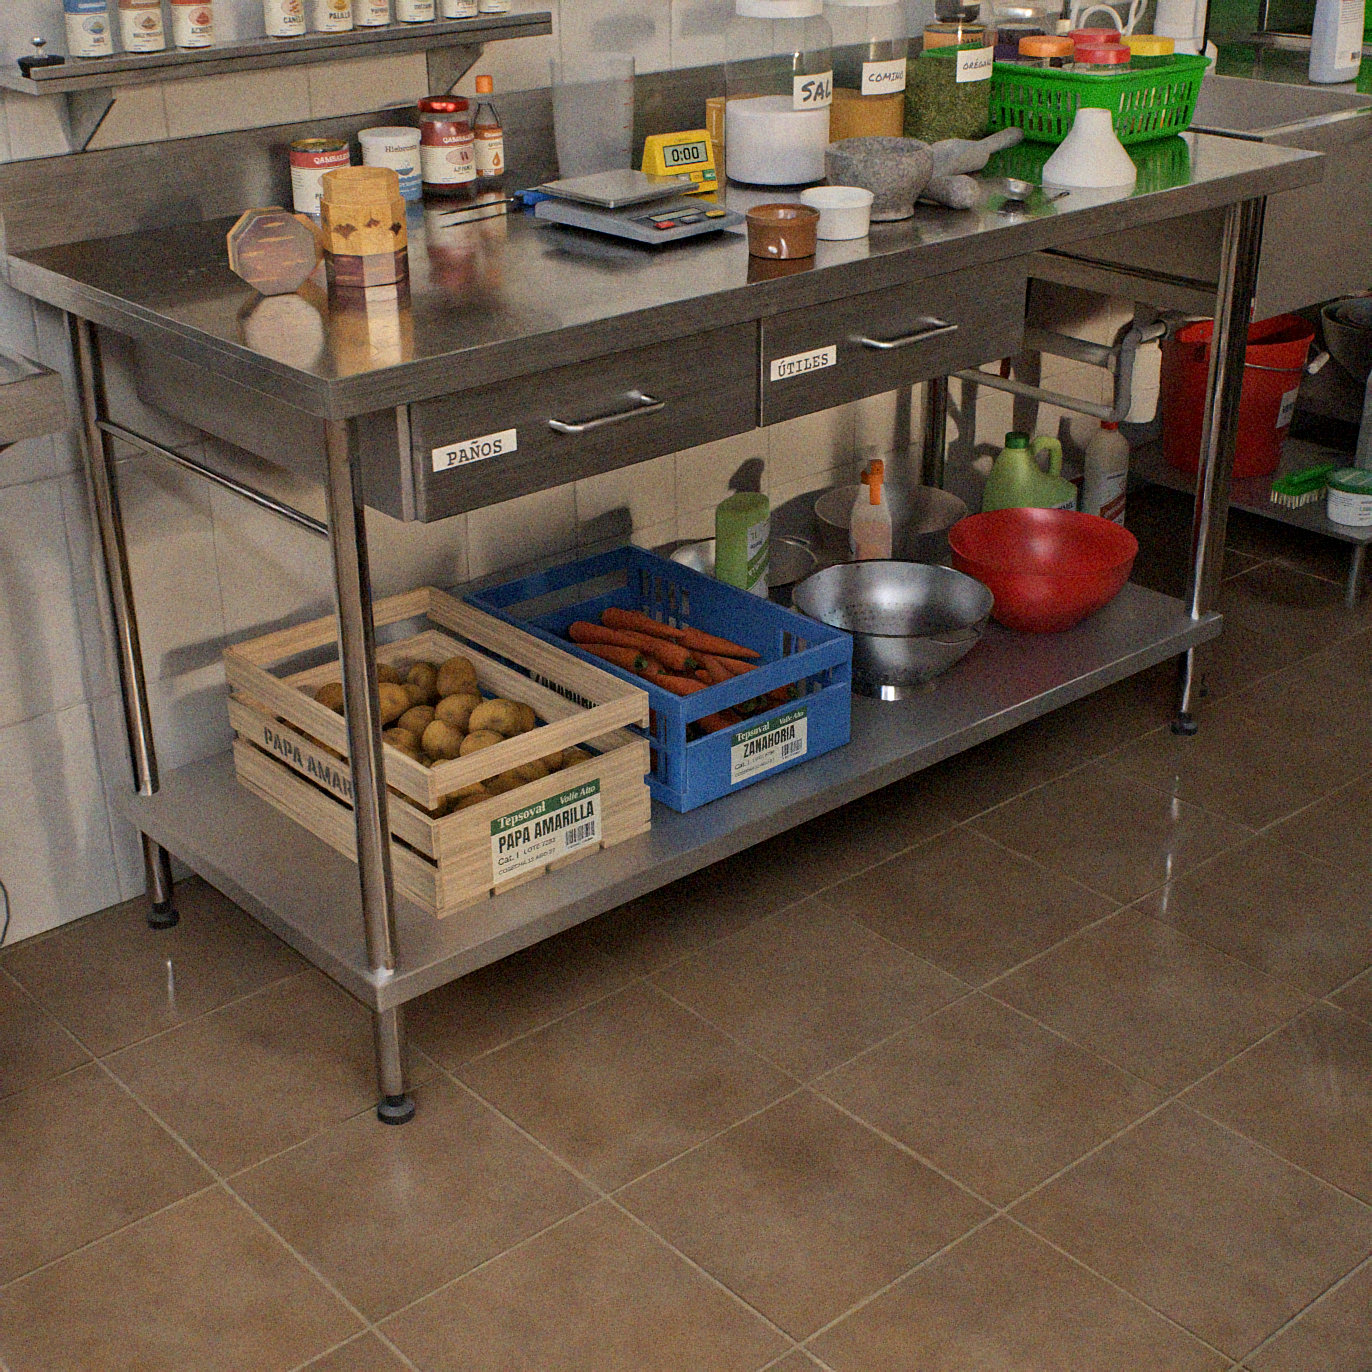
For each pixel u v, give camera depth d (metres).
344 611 2.039
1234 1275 2.067
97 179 2.363
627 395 2.106
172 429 2.576
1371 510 3.608
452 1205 2.180
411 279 2.187
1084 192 2.562
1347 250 3.172
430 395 1.925
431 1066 2.408
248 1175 2.229
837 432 3.395
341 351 1.933
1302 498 3.754
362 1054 2.432
